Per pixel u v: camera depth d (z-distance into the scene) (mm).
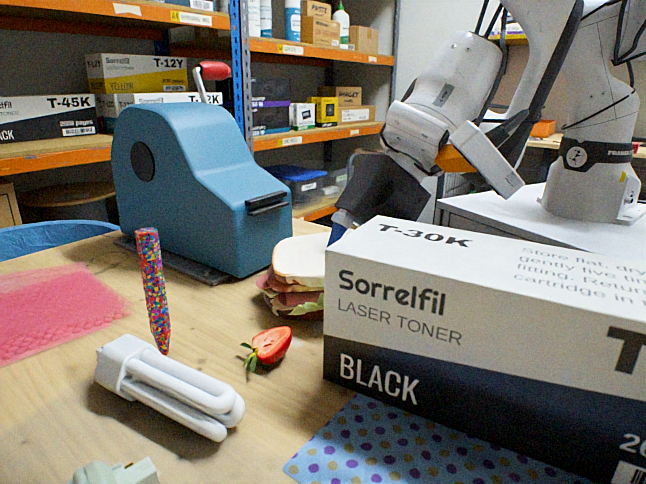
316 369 373
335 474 268
